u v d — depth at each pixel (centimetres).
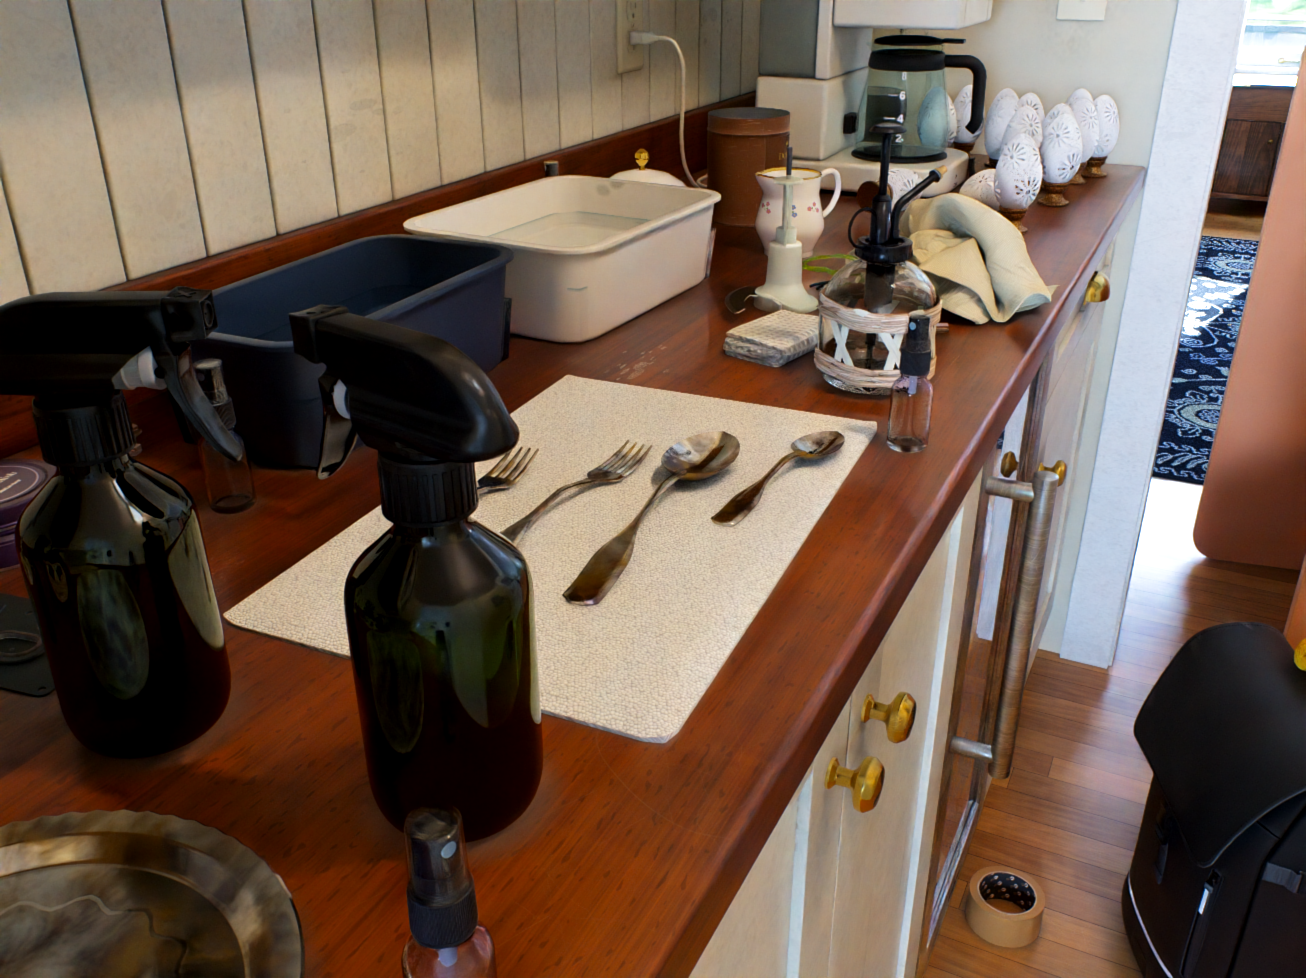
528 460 77.8
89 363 44.3
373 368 40.0
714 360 96.7
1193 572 243.1
